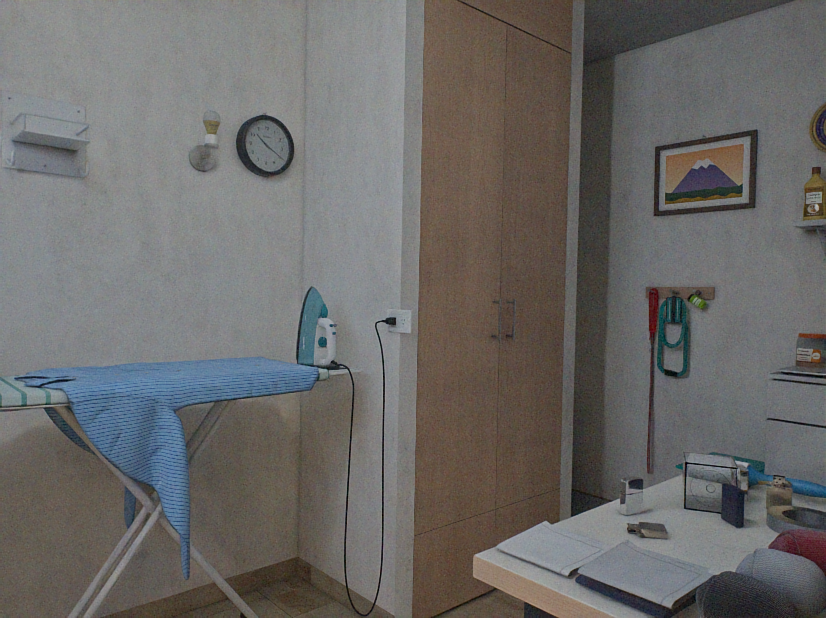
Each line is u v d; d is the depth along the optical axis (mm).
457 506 2254
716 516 981
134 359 2068
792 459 2341
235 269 2296
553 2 2539
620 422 3256
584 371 3415
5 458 1836
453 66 2170
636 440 3190
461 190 2216
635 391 3193
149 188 2083
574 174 2674
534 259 2509
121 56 2013
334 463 2321
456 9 2171
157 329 2115
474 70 2241
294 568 2504
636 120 3187
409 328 1996
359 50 2202
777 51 2705
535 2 2462
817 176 2499
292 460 2483
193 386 1620
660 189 3082
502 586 780
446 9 2139
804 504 1049
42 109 1867
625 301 3233
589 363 3391
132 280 2056
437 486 2183
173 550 2176
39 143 1847
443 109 2145
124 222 2034
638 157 3179
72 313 1941
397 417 2052
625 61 3232
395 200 2058
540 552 809
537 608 790
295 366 1966
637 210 3183
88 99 1953
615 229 3275
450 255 2190
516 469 2475
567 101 2624
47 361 1900
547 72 2526
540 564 777
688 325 2991
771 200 2722
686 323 2940
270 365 1978
